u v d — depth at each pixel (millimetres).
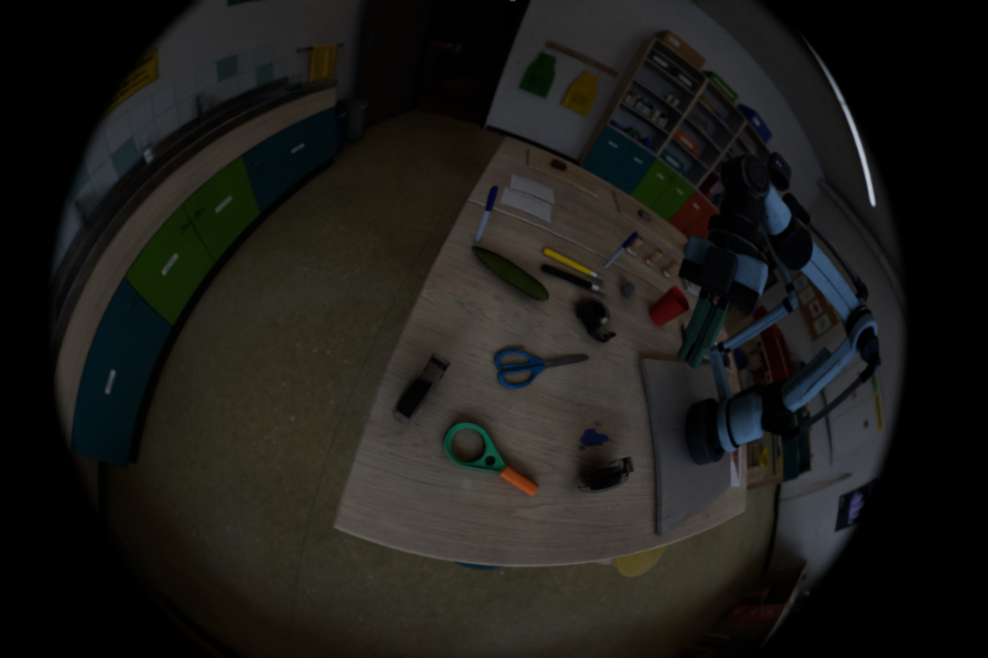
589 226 691
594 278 563
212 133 411
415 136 2012
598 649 356
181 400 526
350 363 887
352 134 1678
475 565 391
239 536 389
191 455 449
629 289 547
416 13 1129
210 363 665
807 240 89
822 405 828
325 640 247
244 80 522
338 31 827
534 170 801
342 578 468
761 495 985
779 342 1241
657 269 709
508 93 2117
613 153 2098
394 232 1275
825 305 1017
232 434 588
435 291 424
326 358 867
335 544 538
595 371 429
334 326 938
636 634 386
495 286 464
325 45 815
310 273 1020
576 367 423
